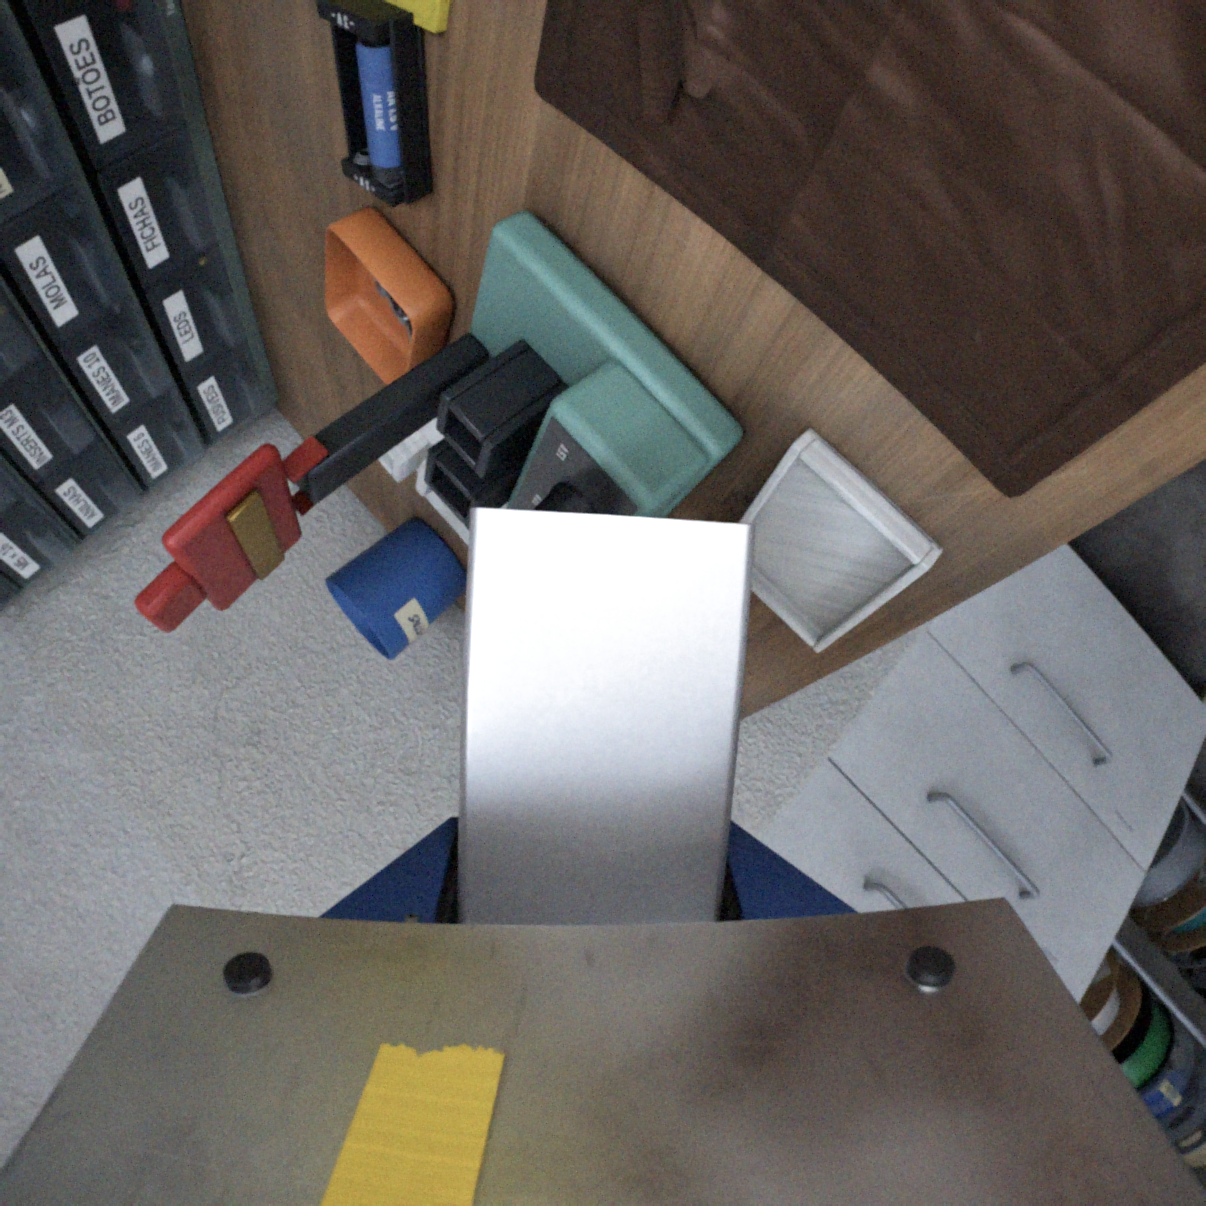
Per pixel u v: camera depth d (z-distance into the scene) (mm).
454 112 208
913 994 80
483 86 192
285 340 478
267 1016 77
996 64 102
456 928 93
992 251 126
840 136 132
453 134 216
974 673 968
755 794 610
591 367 217
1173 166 93
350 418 233
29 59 245
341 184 286
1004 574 178
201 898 497
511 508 261
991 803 907
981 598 1013
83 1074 65
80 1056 67
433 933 92
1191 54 82
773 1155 62
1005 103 105
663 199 178
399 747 567
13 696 512
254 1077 68
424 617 498
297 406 563
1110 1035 891
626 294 213
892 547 198
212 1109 64
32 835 481
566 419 197
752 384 201
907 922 92
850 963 86
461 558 501
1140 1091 862
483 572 127
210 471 611
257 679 562
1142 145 94
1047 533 160
